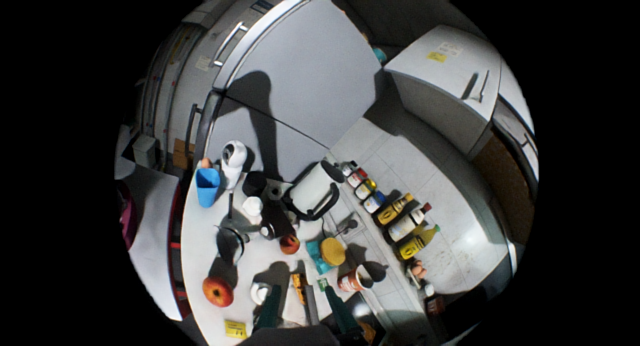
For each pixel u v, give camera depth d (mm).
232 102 277
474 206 243
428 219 385
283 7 100
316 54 277
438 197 376
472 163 269
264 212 365
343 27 210
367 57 328
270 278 225
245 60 203
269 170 556
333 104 453
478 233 193
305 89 364
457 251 244
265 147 462
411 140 504
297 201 455
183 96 386
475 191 252
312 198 441
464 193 292
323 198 448
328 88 393
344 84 401
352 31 228
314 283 287
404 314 204
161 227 79
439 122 346
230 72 204
